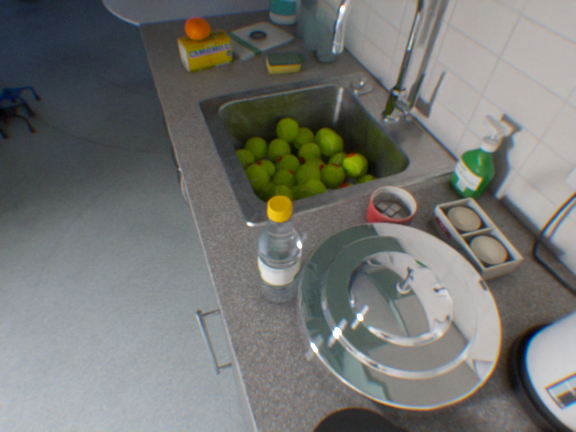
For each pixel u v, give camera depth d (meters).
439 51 0.843
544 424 0.494
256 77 1.083
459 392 0.493
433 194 0.794
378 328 0.526
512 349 0.563
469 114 0.807
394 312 0.532
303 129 1.098
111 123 2.389
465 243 0.655
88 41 3.107
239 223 0.723
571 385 0.457
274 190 0.888
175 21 1.311
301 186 0.888
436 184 0.815
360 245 0.629
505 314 0.617
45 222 1.847
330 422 0.475
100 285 1.631
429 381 0.500
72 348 1.449
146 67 2.864
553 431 0.487
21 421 1.280
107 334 1.490
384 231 0.667
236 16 1.358
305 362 0.554
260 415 0.505
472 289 0.595
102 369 1.402
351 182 1.053
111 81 2.716
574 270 0.671
